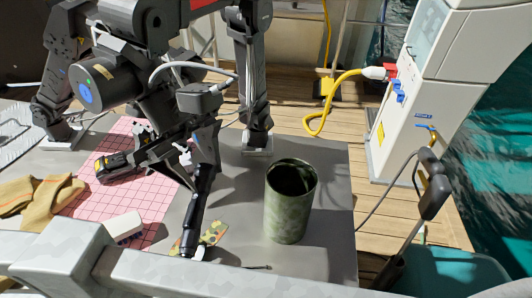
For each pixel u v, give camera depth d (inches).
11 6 83.91
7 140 33.25
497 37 45.28
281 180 24.53
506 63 47.62
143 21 13.24
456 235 57.65
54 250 9.62
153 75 13.37
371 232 61.07
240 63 24.35
